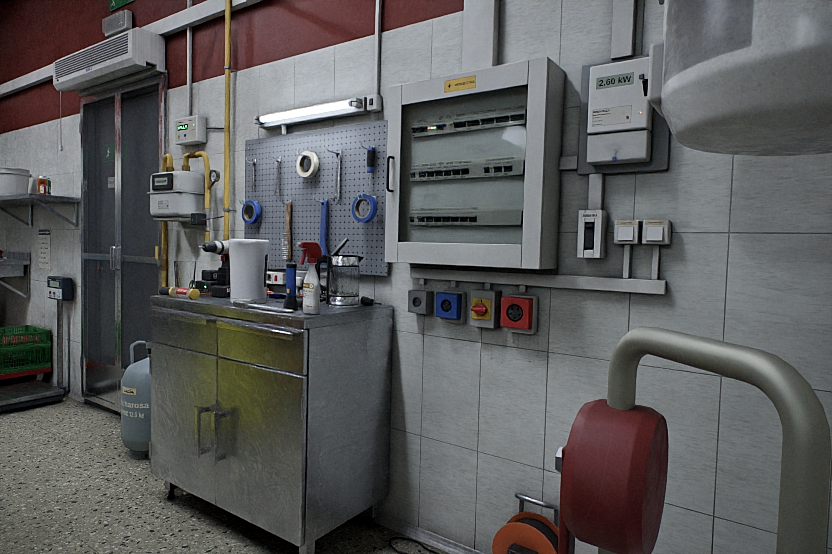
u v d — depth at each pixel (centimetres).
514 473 183.5
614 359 43.4
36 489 238.0
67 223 378.3
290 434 177.1
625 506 38.5
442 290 198.6
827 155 132.6
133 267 323.7
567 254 171.0
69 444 290.7
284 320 177.0
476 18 182.7
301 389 173.5
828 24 65.2
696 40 78.3
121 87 324.9
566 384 172.2
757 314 141.8
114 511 220.4
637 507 38.3
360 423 197.9
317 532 181.7
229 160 262.5
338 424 187.8
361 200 210.5
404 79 206.3
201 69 283.4
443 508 200.7
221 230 275.8
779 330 139.1
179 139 284.9
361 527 212.7
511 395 183.5
